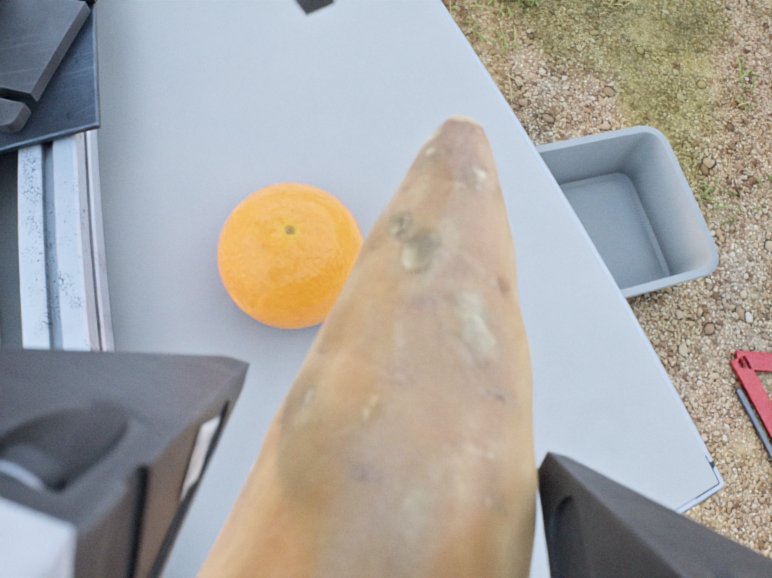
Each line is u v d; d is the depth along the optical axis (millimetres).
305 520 78
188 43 434
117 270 376
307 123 414
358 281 98
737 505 1037
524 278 383
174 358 82
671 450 351
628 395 361
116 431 52
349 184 400
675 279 1016
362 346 90
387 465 80
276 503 82
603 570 71
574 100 1300
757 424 1076
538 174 407
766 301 1165
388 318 90
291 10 446
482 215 98
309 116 416
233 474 340
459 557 77
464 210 97
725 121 1301
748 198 1239
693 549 66
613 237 1193
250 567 78
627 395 361
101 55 430
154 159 402
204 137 408
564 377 363
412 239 96
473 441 84
